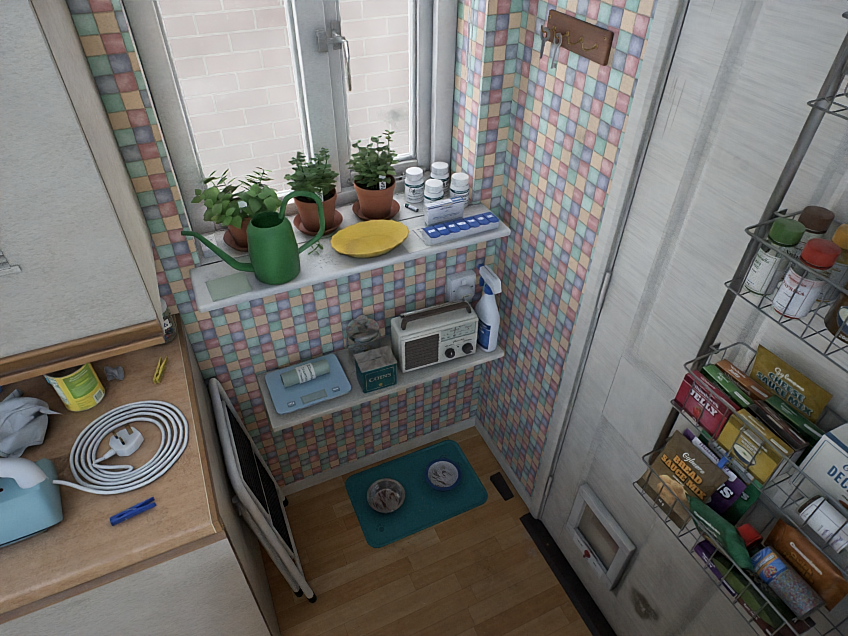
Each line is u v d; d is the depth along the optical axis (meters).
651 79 0.963
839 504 0.709
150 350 1.261
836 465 0.754
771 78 0.792
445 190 1.559
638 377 1.229
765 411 0.832
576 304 1.371
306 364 1.535
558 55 1.188
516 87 1.361
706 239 0.968
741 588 0.919
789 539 0.912
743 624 1.138
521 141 1.403
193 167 1.305
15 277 0.784
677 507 1.048
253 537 1.680
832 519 0.745
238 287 1.239
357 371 1.539
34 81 0.659
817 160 0.764
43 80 0.662
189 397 1.157
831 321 0.702
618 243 1.173
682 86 0.926
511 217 1.547
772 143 0.815
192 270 1.293
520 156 1.425
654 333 1.151
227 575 1.100
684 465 1.036
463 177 1.475
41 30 0.642
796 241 0.703
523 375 1.735
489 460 2.105
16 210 0.734
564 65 1.179
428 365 1.606
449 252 1.615
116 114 1.049
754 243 0.806
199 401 1.225
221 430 1.321
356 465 2.053
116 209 0.814
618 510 1.463
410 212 1.502
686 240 1.009
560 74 1.199
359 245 1.371
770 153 0.822
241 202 1.275
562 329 1.459
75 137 0.711
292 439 1.825
